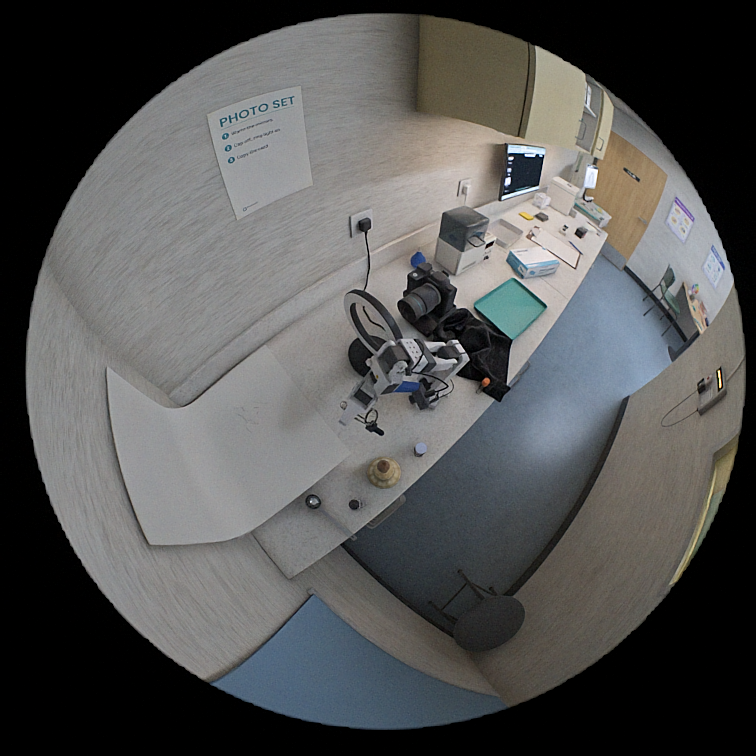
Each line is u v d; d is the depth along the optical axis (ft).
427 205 2.932
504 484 4.699
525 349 2.668
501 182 2.997
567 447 4.986
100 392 0.919
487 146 2.603
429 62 1.003
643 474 2.722
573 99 0.920
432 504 4.570
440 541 4.217
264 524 1.840
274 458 1.812
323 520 1.895
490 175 3.207
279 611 1.112
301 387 2.443
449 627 3.249
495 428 5.260
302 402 2.026
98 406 0.843
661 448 2.589
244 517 1.548
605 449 4.778
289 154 1.405
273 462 1.797
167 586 0.537
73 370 0.659
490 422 5.324
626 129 2.848
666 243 5.430
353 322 2.333
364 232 2.532
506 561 3.915
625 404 5.144
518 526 4.258
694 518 0.768
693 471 1.360
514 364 2.578
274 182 1.525
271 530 1.821
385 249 2.984
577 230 3.960
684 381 2.677
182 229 1.258
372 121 1.545
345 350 2.632
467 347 2.576
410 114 1.650
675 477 1.765
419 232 3.164
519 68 0.618
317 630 1.138
